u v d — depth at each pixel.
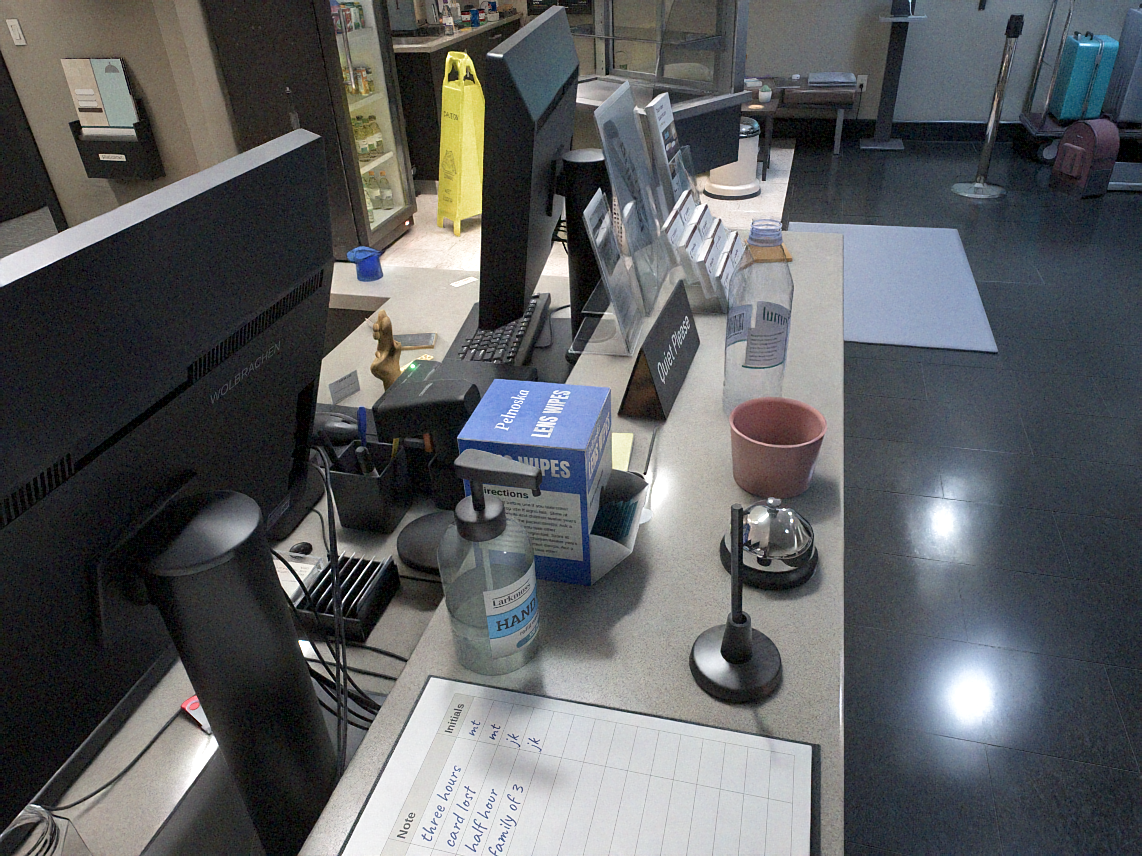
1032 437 2.814
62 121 4.337
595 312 1.407
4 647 0.463
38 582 0.469
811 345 1.061
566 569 0.701
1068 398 3.014
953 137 6.107
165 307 0.509
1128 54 5.249
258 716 0.590
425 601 0.992
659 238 1.274
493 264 1.131
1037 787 1.727
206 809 0.761
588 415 0.668
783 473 0.772
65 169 4.498
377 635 0.949
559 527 0.677
